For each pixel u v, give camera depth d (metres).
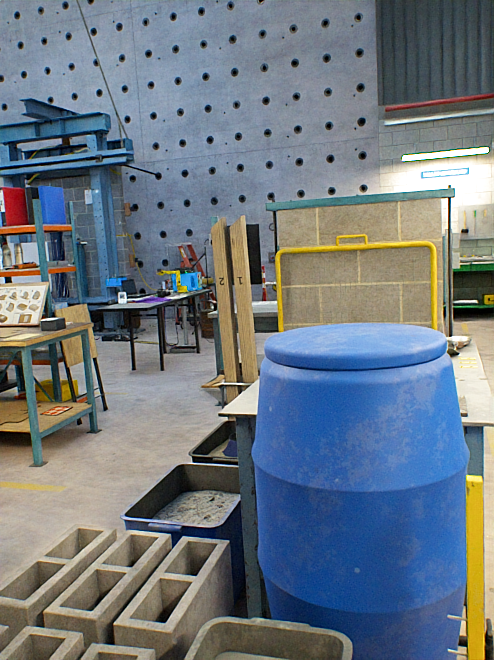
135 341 8.277
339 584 1.207
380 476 1.161
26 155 9.683
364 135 9.161
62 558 1.585
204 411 4.683
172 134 10.102
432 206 2.815
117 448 3.946
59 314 4.455
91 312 9.591
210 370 6.163
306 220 3.007
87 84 10.434
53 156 8.719
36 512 3.054
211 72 9.732
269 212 9.803
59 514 3.014
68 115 9.461
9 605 1.391
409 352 1.179
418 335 1.289
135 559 1.704
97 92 10.402
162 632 1.264
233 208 9.979
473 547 0.982
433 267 2.797
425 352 1.198
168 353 7.266
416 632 1.223
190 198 10.184
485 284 8.968
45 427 3.792
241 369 3.244
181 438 4.068
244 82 9.594
